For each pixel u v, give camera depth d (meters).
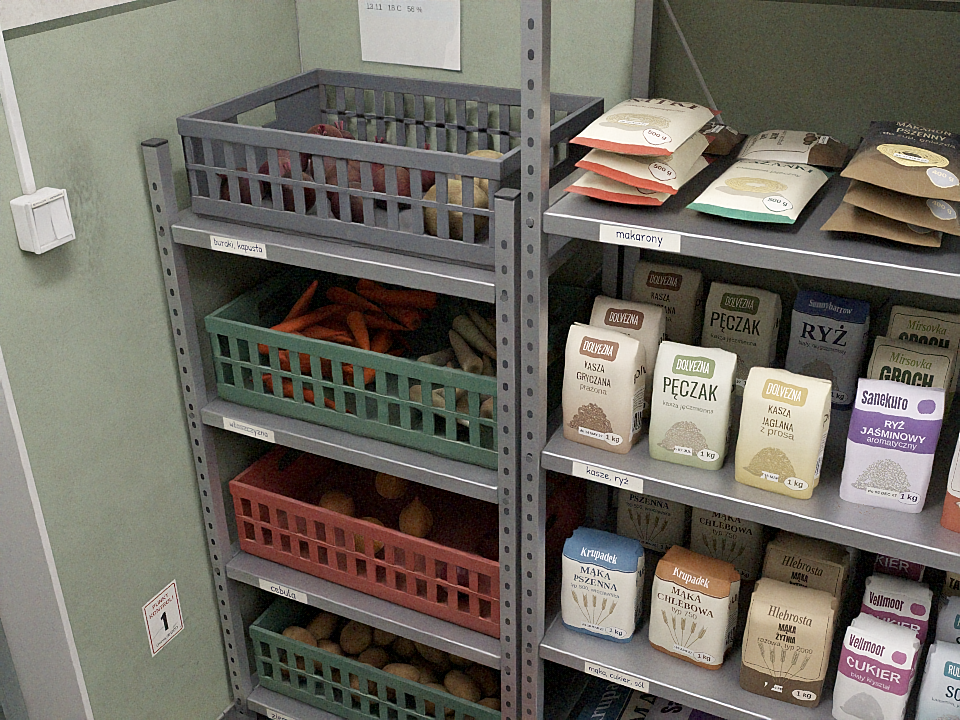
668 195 1.455
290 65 2.079
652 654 1.795
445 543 2.150
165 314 1.902
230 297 2.054
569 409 1.642
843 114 1.692
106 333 1.783
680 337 1.820
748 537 1.900
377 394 1.799
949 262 1.286
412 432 1.800
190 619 2.140
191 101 1.855
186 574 2.100
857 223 1.338
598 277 2.013
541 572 1.766
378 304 2.278
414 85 1.951
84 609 1.865
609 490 2.168
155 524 1.989
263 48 1.998
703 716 1.857
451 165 1.540
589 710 2.078
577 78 1.865
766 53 1.706
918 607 1.650
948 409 1.684
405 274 1.618
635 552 1.766
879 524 1.466
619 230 1.427
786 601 1.644
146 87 1.755
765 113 1.746
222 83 1.916
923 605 1.649
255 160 1.708
